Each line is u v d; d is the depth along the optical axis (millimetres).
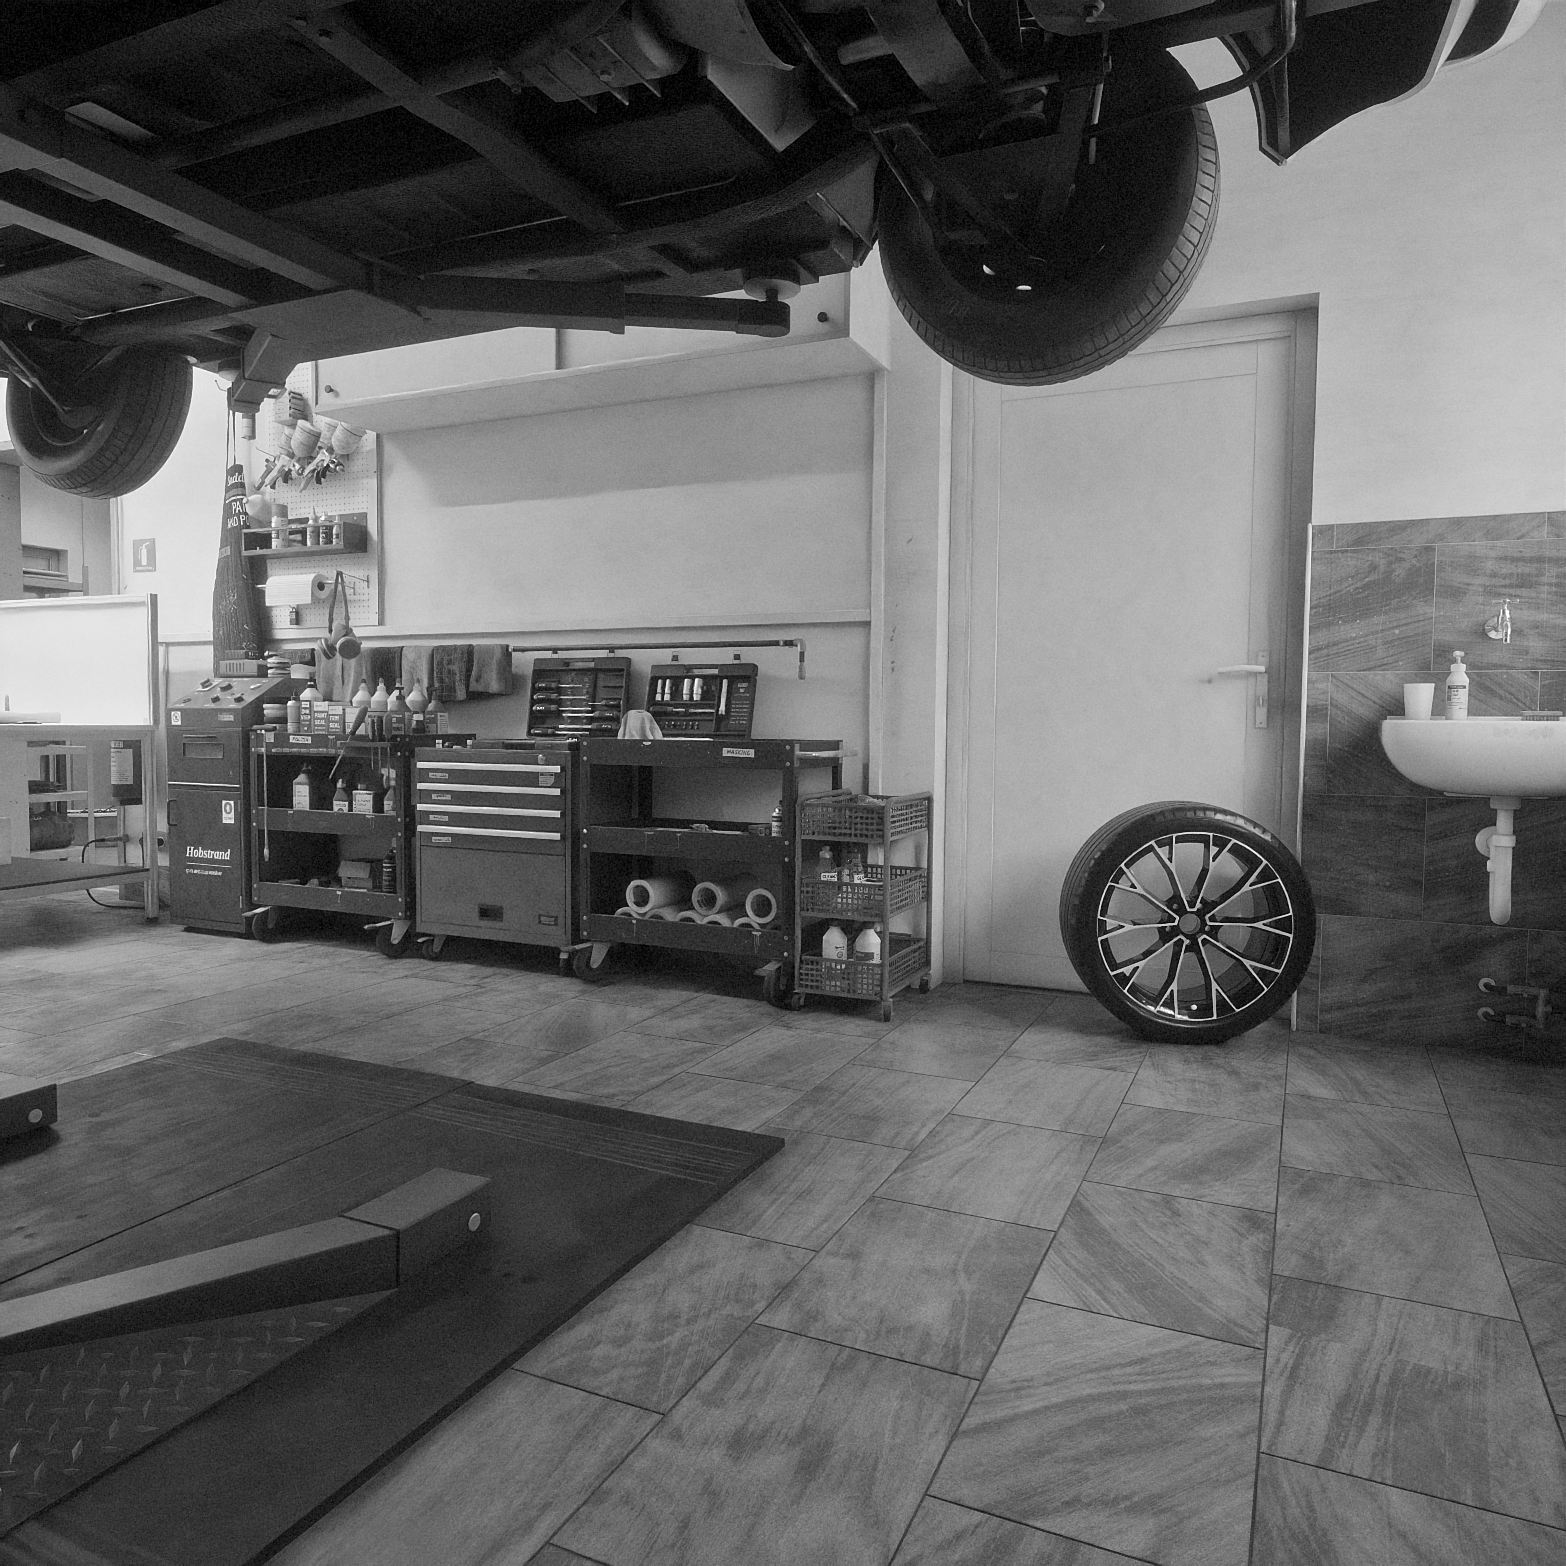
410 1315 1660
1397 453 3149
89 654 5028
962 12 1582
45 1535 1210
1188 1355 1610
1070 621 3672
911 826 3577
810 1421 1451
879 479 3754
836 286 3458
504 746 3991
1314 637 3247
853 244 2463
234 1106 2538
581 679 4280
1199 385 3479
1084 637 3656
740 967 4069
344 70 1705
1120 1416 1467
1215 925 3165
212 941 4481
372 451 4661
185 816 4612
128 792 5197
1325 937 3270
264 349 2568
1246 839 3100
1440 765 2773
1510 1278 1842
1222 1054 3074
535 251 2258
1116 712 3624
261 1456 1342
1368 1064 2995
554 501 4325
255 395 2973
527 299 2321
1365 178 3152
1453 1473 1361
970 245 2246
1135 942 3632
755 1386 1526
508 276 2507
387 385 4176
